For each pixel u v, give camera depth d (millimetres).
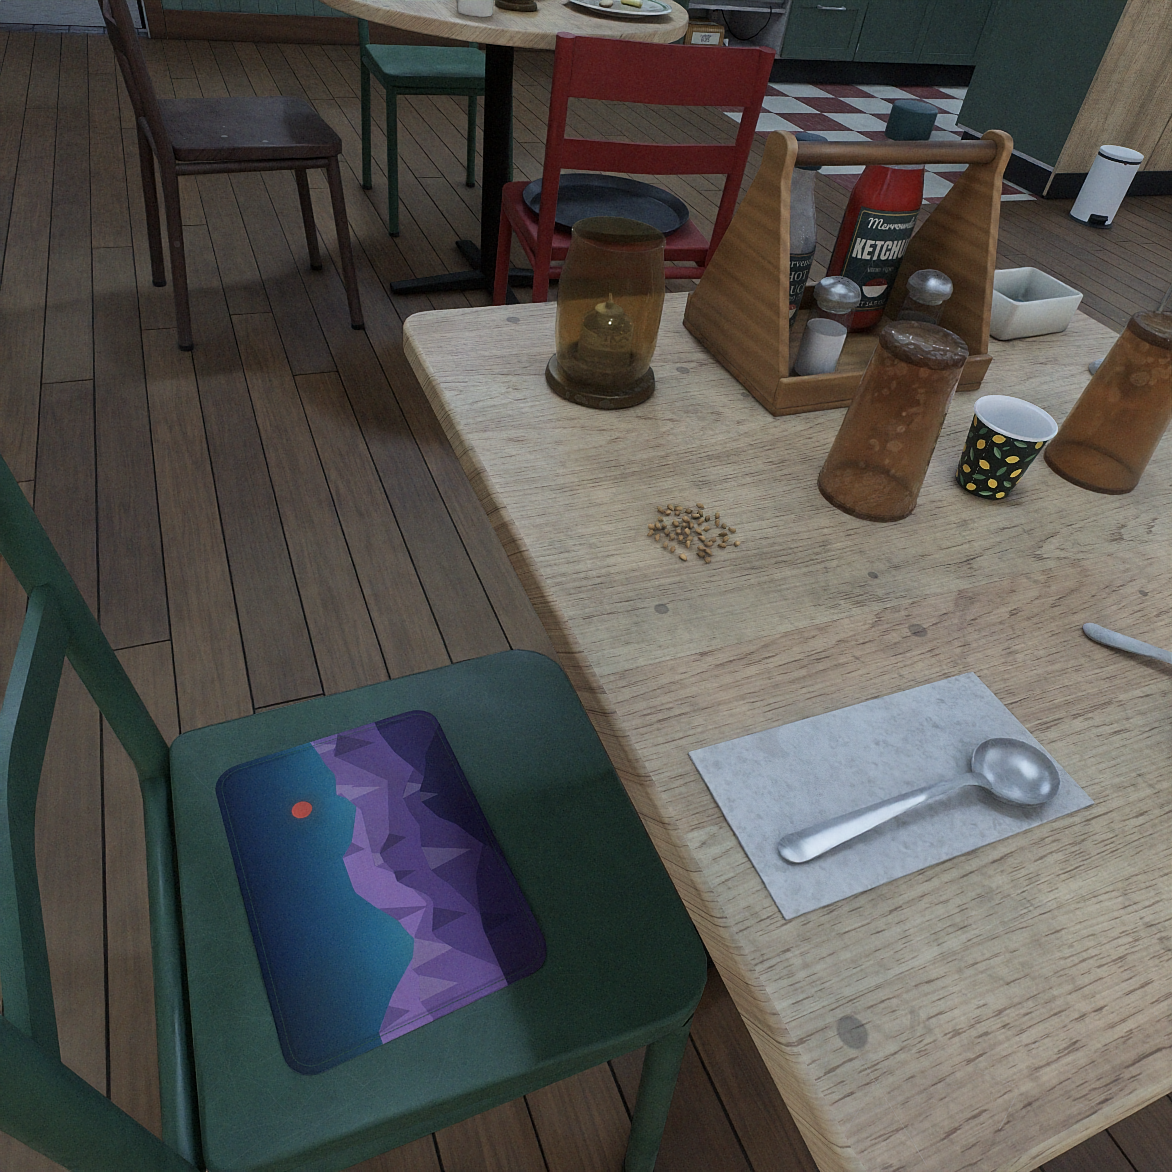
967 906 423
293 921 673
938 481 701
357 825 740
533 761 810
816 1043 367
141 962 1083
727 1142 1007
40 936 481
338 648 1498
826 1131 346
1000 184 762
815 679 524
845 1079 358
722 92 1538
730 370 795
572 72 1463
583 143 1555
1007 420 693
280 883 694
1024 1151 346
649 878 735
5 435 1834
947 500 682
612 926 700
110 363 2083
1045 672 550
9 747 521
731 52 1498
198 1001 625
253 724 806
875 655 545
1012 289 976
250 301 2390
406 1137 612
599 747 830
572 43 1425
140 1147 475
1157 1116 1080
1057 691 539
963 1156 342
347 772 777
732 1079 1058
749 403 760
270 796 751
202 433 1915
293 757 782
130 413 1941
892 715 506
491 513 636
